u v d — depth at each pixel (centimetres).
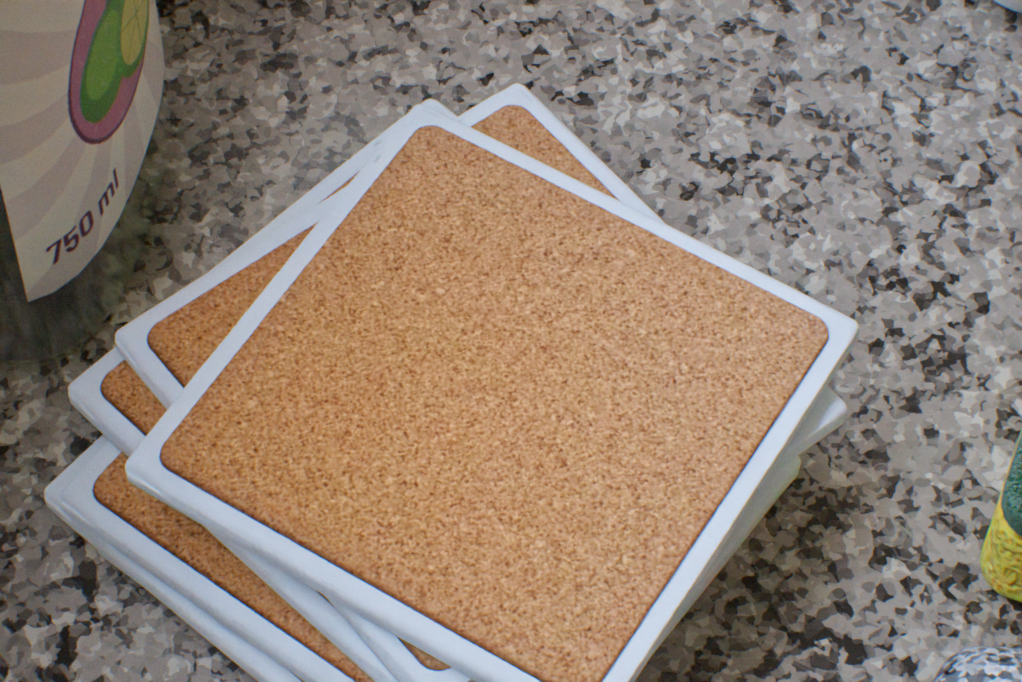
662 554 46.8
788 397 48.6
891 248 55.6
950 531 51.9
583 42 58.6
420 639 46.1
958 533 51.9
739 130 57.3
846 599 51.1
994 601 51.1
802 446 49.2
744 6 59.2
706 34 58.8
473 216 50.8
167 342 50.0
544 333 49.3
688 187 56.5
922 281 55.2
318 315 49.5
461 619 46.1
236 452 47.9
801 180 56.6
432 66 58.2
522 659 45.7
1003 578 50.4
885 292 55.0
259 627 48.5
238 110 57.5
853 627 50.8
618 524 47.1
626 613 46.2
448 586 46.4
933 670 50.3
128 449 49.9
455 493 47.5
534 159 51.7
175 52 58.4
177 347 50.0
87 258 52.0
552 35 58.7
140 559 49.4
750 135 57.2
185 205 56.1
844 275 55.3
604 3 59.2
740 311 49.6
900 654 50.5
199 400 48.5
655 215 51.9
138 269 55.2
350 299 49.7
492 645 45.8
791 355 49.1
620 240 50.5
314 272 50.0
